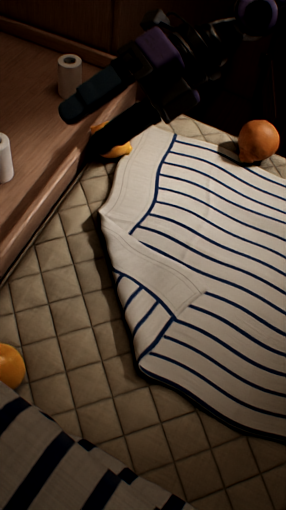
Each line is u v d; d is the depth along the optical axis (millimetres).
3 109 893
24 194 784
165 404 605
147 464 560
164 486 547
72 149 851
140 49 485
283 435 589
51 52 1009
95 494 372
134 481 433
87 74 976
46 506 361
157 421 594
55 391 599
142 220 758
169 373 622
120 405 600
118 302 681
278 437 587
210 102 2088
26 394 595
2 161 752
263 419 599
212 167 838
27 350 628
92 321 662
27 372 612
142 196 785
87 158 848
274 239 764
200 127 906
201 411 606
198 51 484
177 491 546
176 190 800
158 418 596
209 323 670
